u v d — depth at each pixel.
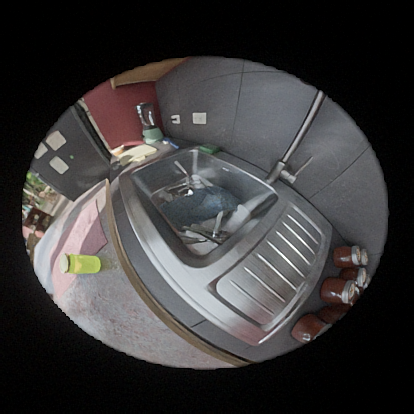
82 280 0.140
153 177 0.434
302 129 0.107
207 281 0.146
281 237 0.198
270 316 0.093
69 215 0.292
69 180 0.380
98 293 0.134
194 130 0.442
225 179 0.437
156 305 0.183
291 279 0.138
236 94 0.145
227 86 0.124
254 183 0.329
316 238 0.188
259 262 0.169
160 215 0.411
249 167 0.349
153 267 0.158
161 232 0.221
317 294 0.093
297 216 0.231
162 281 0.144
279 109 0.121
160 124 0.571
